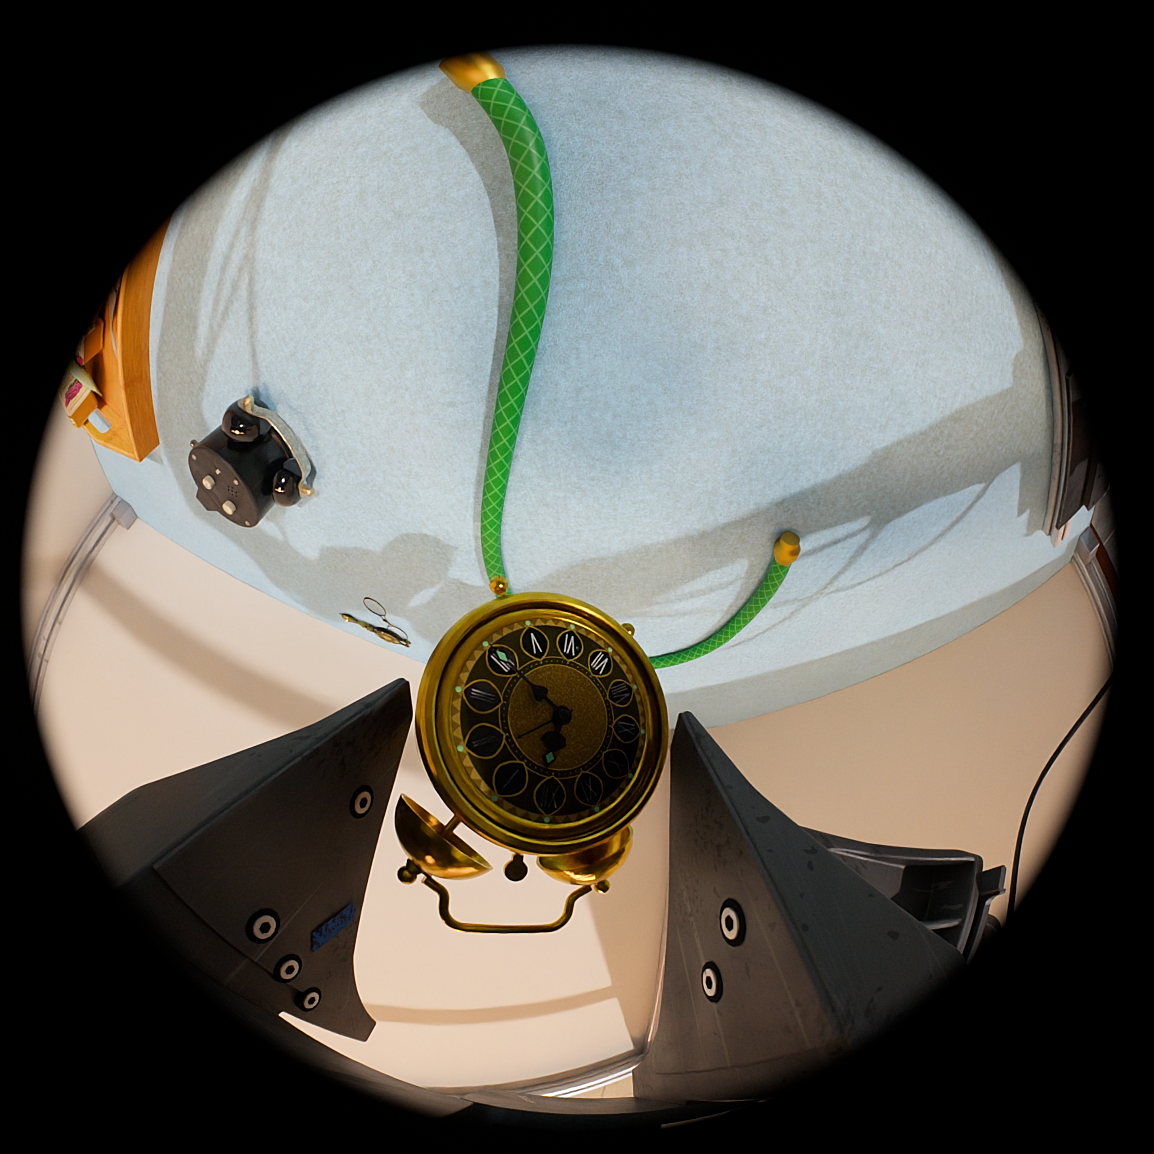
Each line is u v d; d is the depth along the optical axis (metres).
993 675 0.210
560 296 0.109
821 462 0.155
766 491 0.181
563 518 0.224
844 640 0.320
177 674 0.247
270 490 0.173
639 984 0.351
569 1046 0.209
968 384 0.073
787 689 0.463
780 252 0.072
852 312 0.082
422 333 0.123
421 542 0.259
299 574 0.326
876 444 0.133
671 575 0.262
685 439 0.164
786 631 0.315
